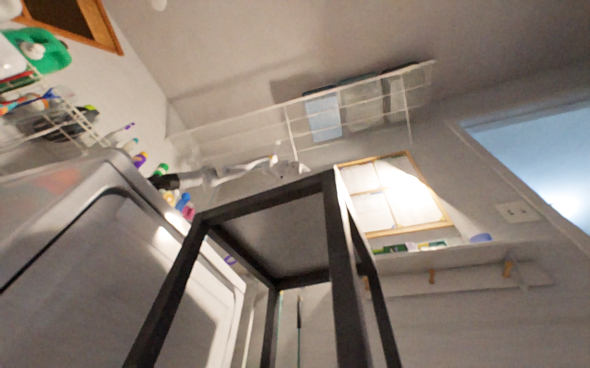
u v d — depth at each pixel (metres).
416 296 0.922
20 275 0.345
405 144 1.646
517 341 0.757
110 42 1.562
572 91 1.539
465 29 1.642
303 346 0.905
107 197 0.476
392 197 1.314
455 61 1.771
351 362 0.234
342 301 0.279
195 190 1.997
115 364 0.431
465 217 1.111
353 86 1.618
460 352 0.771
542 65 1.793
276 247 0.668
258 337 0.976
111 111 1.475
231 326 0.795
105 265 0.443
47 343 0.353
